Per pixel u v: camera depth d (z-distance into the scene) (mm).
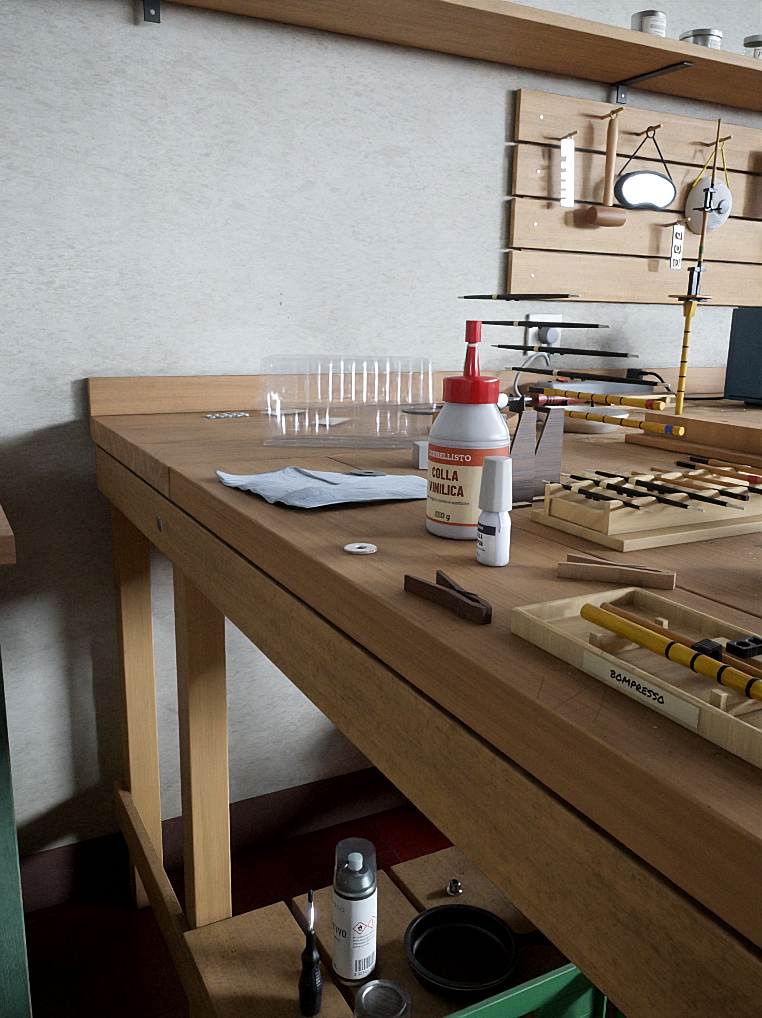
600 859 356
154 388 1386
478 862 442
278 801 1684
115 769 1511
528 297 930
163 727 1537
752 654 408
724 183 1873
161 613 1491
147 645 1407
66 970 1360
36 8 1218
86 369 1350
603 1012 873
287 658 665
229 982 1018
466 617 483
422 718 481
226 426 1263
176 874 1596
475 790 439
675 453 1092
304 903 1157
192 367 1428
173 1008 1290
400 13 1325
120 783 1473
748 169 1898
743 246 1940
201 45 1331
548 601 473
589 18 1649
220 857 1104
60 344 1324
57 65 1244
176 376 1401
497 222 1647
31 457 1338
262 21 1366
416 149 1536
